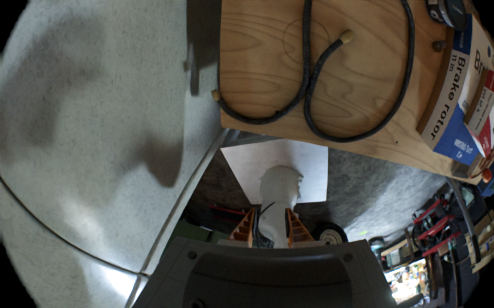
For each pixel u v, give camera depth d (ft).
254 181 2.078
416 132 0.735
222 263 0.183
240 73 0.847
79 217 0.301
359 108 0.798
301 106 0.896
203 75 1.160
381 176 4.396
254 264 0.183
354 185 4.954
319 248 0.249
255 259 0.200
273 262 0.187
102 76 0.355
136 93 0.558
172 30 0.635
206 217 9.540
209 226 10.685
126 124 0.542
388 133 0.828
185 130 1.091
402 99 0.624
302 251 0.251
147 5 0.397
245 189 2.244
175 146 0.994
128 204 0.595
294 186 1.665
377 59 0.585
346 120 0.872
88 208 0.353
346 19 0.513
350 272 0.178
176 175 1.063
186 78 0.937
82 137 0.327
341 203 5.769
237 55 0.780
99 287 0.282
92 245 0.334
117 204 0.520
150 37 0.514
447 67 0.319
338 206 5.940
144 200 0.723
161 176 0.877
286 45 0.693
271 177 1.751
